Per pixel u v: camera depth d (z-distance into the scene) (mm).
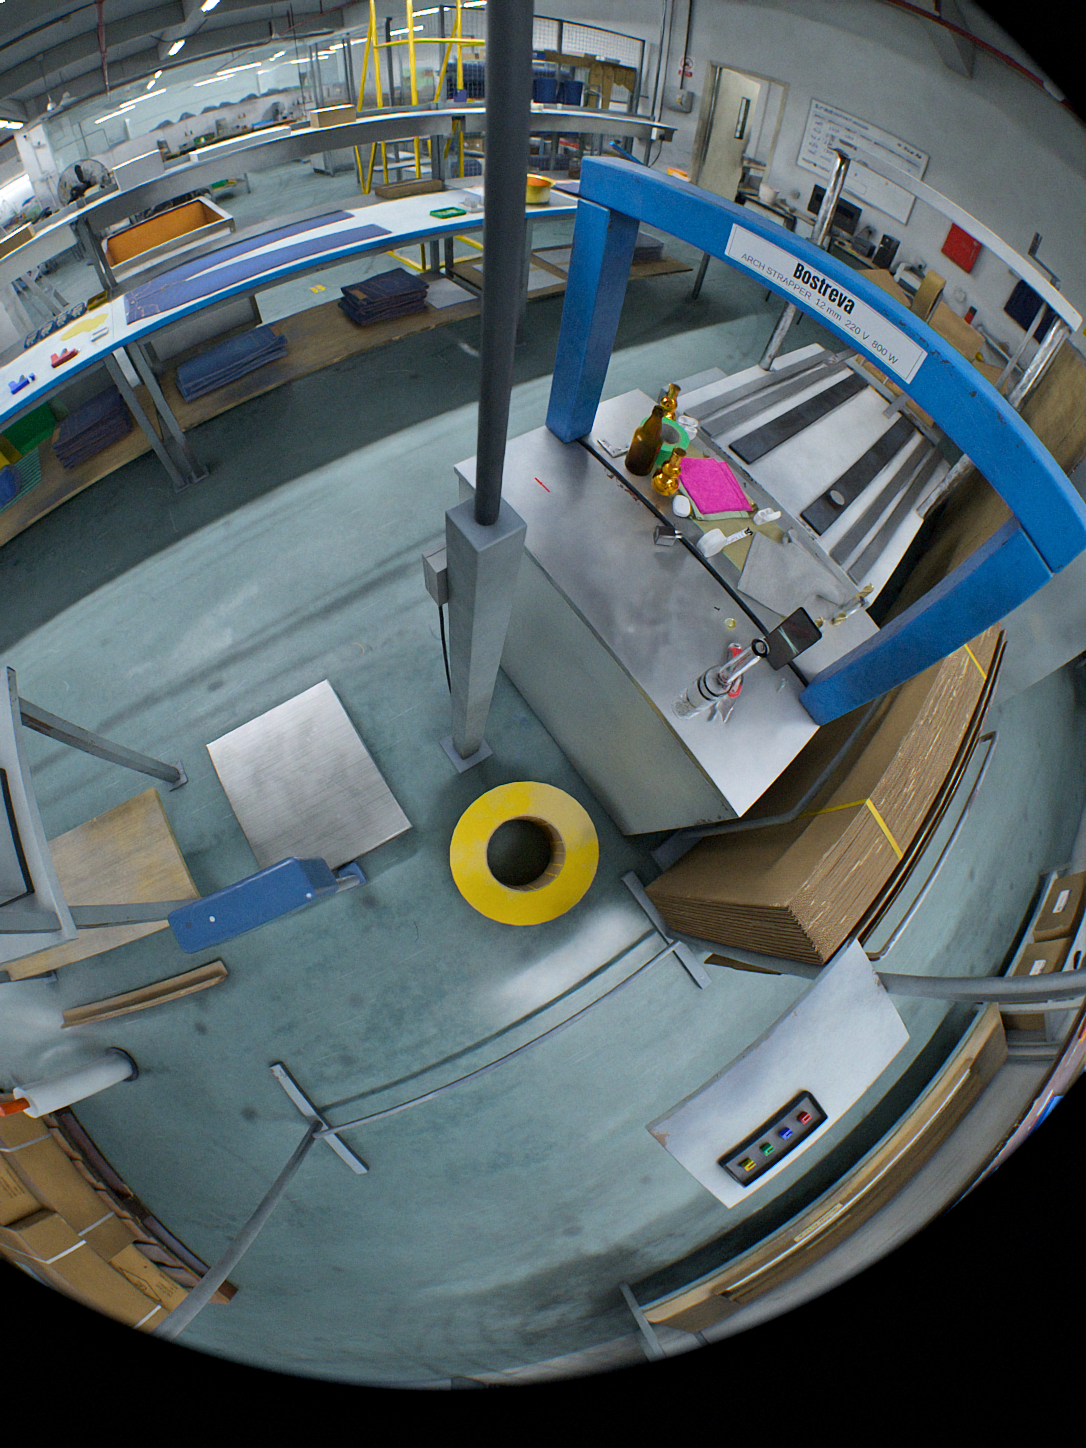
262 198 4679
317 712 1416
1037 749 1125
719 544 881
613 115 1957
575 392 946
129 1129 684
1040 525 246
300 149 1457
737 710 760
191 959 1087
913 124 1140
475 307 2288
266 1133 777
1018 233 946
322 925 1169
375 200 1895
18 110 2968
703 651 819
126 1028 924
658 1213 511
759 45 1661
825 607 841
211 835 1294
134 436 1895
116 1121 691
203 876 1227
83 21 1408
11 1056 724
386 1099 880
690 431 1063
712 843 1097
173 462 1905
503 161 185
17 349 1468
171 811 1326
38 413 1940
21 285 4360
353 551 1796
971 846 1018
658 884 1099
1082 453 386
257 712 1497
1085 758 967
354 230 1633
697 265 3263
